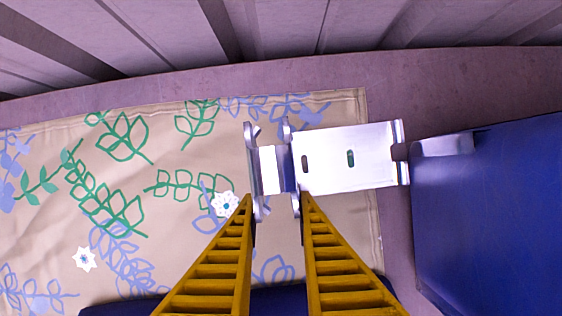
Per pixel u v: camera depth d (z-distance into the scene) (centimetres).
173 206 28.1
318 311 12.3
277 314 25.9
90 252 28.2
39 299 28.2
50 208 28.3
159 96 28.2
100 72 35.2
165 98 28.2
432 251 22.8
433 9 26.2
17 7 17.5
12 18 20.9
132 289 28.1
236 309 12.6
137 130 28.2
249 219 17.8
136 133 28.2
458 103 27.8
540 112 27.6
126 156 28.2
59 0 18.0
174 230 28.0
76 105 28.4
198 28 25.7
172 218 28.0
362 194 27.8
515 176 13.2
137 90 28.3
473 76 27.8
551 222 11.0
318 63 28.0
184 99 28.2
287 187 16.5
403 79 27.9
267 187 16.4
